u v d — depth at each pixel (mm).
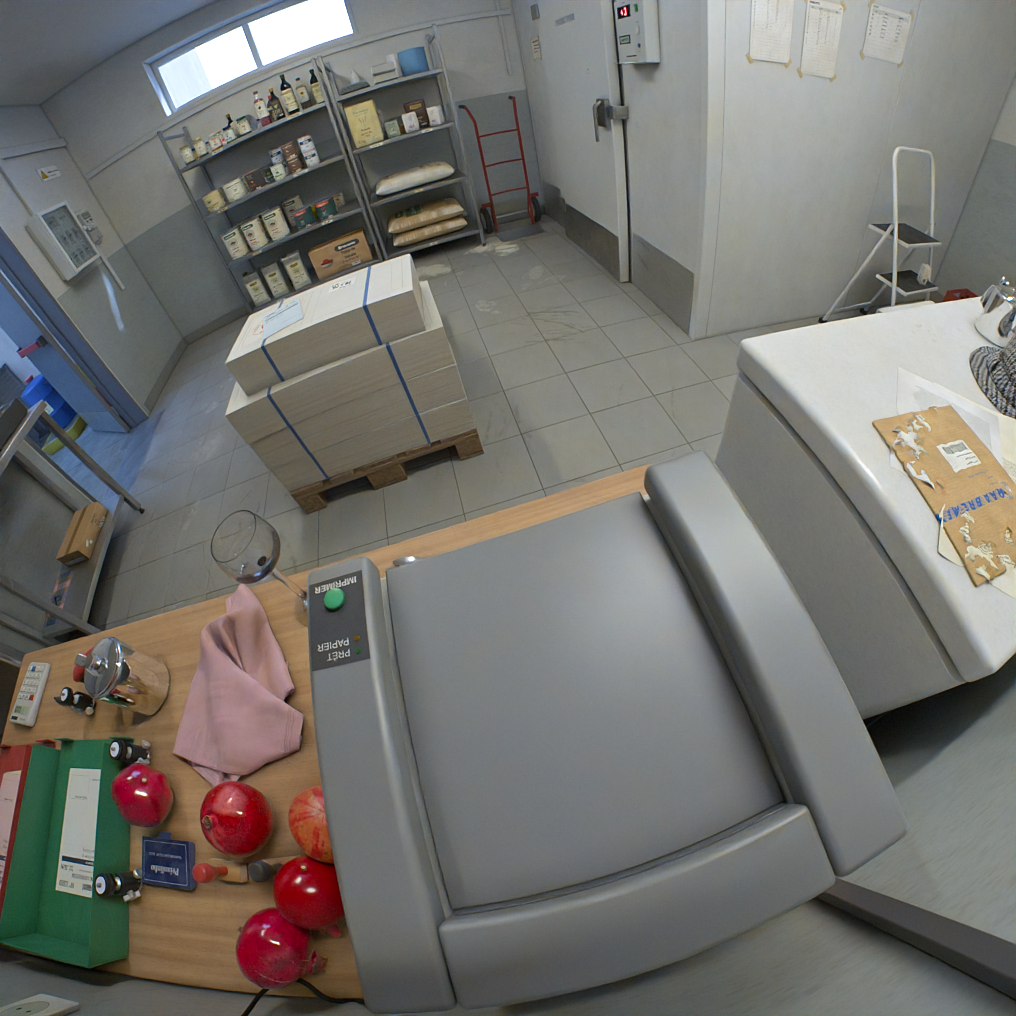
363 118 2148
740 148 1246
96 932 243
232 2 1436
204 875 300
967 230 1555
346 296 1243
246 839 326
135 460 2311
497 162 3001
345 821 214
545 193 3247
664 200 1699
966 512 374
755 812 207
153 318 2813
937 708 561
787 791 216
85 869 323
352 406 1403
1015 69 841
